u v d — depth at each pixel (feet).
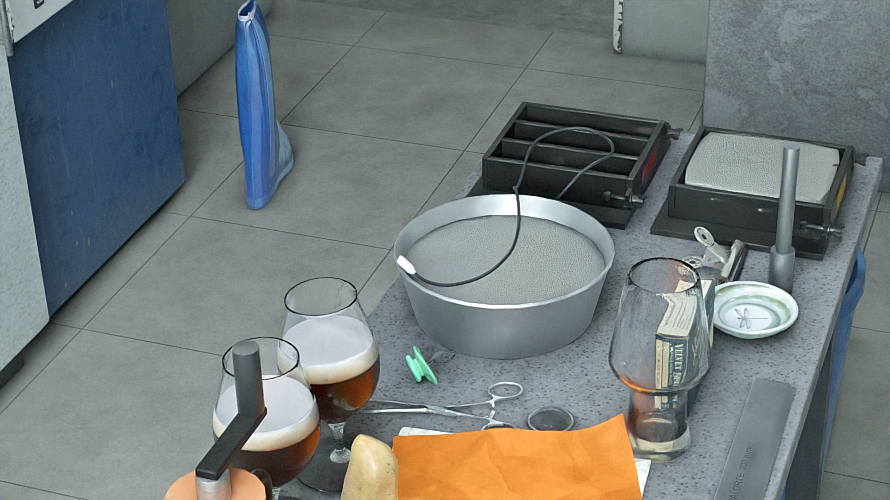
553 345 5.776
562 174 6.548
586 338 5.863
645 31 14.248
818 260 6.249
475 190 6.688
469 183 6.790
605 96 13.749
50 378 10.645
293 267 11.675
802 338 5.836
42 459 9.967
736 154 6.591
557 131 6.794
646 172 6.655
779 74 12.167
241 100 12.058
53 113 10.623
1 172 9.765
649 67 14.179
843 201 6.606
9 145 9.799
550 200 6.162
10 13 9.674
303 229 12.098
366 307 11.239
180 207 12.398
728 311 5.932
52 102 10.593
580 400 5.566
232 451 4.138
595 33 14.768
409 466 5.273
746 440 5.339
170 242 11.989
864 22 11.780
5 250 9.927
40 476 9.836
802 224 6.264
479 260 5.956
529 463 5.273
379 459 4.696
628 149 6.768
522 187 6.635
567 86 13.916
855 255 6.386
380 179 12.683
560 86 13.919
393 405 5.565
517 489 5.169
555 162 6.720
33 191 10.547
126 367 10.726
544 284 5.816
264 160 12.244
